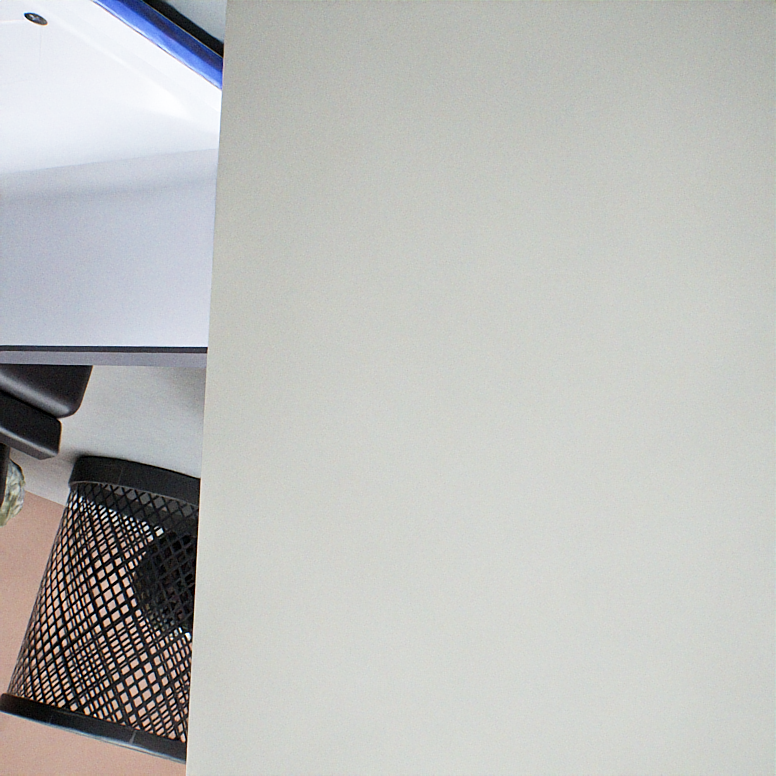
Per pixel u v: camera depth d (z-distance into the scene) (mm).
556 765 116
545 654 118
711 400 109
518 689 120
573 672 116
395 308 133
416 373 130
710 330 109
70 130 267
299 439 141
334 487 137
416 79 133
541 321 121
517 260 123
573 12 120
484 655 123
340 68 140
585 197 118
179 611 657
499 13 126
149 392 477
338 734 134
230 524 147
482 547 123
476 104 127
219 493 149
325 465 138
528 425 121
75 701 644
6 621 744
